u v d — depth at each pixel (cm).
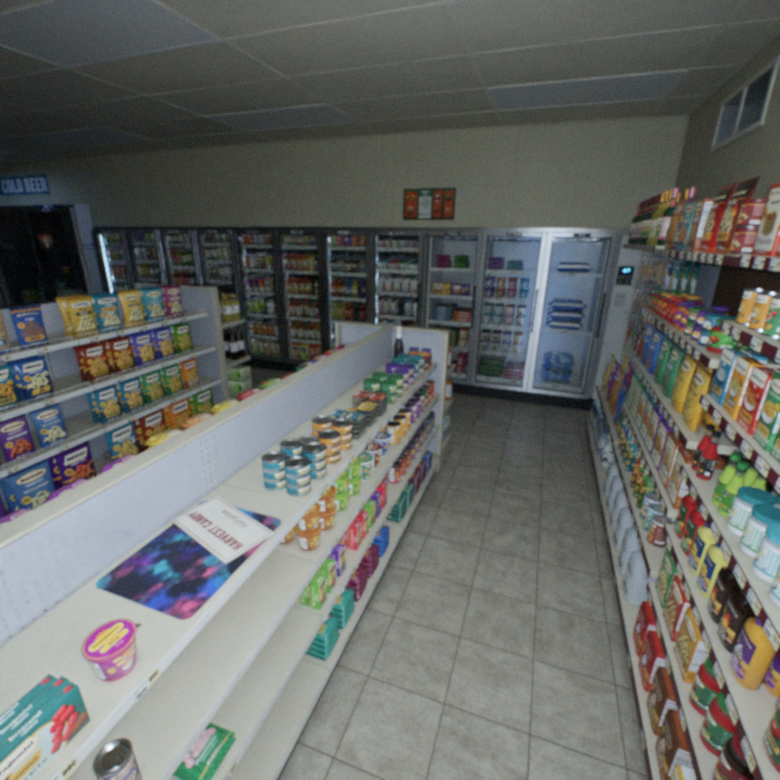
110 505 111.3
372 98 322.9
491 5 191.1
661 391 201.4
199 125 407.2
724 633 113.1
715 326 148.6
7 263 727.5
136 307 299.5
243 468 161.8
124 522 116.0
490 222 428.4
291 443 158.1
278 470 145.7
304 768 144.9
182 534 125.0
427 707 164.5
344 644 176.1
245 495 145.0
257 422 167.7
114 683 83.4
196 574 110.3
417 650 187.5
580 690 171.3
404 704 165.5
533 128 390.7
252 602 131.3
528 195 409.3
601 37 219.7
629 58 244.5
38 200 627.5
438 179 432.1
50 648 90.3
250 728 119.6
